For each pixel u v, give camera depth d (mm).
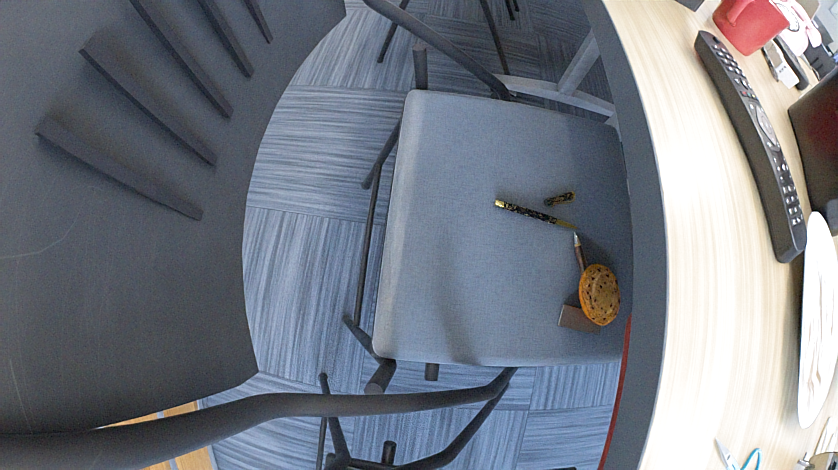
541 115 437
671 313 96
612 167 418
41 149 56
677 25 156
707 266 102
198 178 183
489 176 406
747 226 108
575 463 676
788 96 166
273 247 843
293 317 792
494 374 763
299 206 877
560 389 748
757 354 88
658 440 81
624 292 366
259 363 752
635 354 109
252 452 670
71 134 68
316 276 825
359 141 937
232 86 205
